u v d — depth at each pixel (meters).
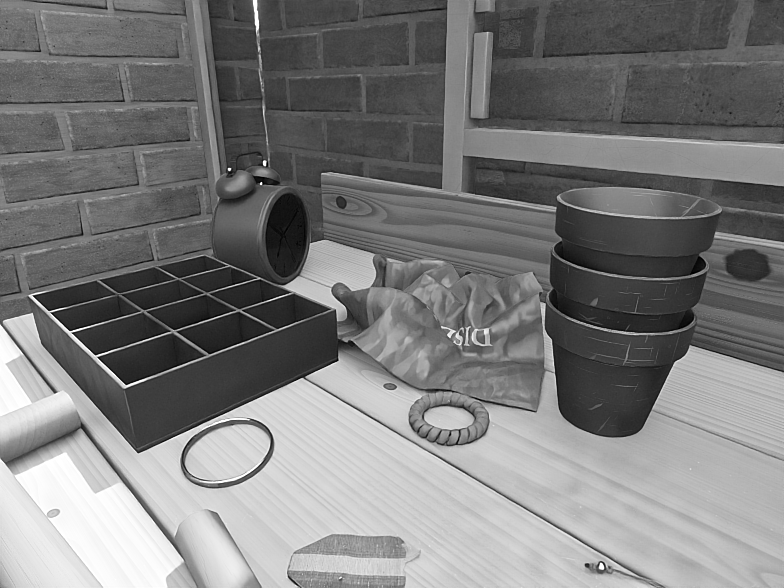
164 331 0.389
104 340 0.397
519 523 0.271
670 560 0.249
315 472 0.308
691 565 0.247
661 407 0.369
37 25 0.813
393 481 0.300
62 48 0.840
